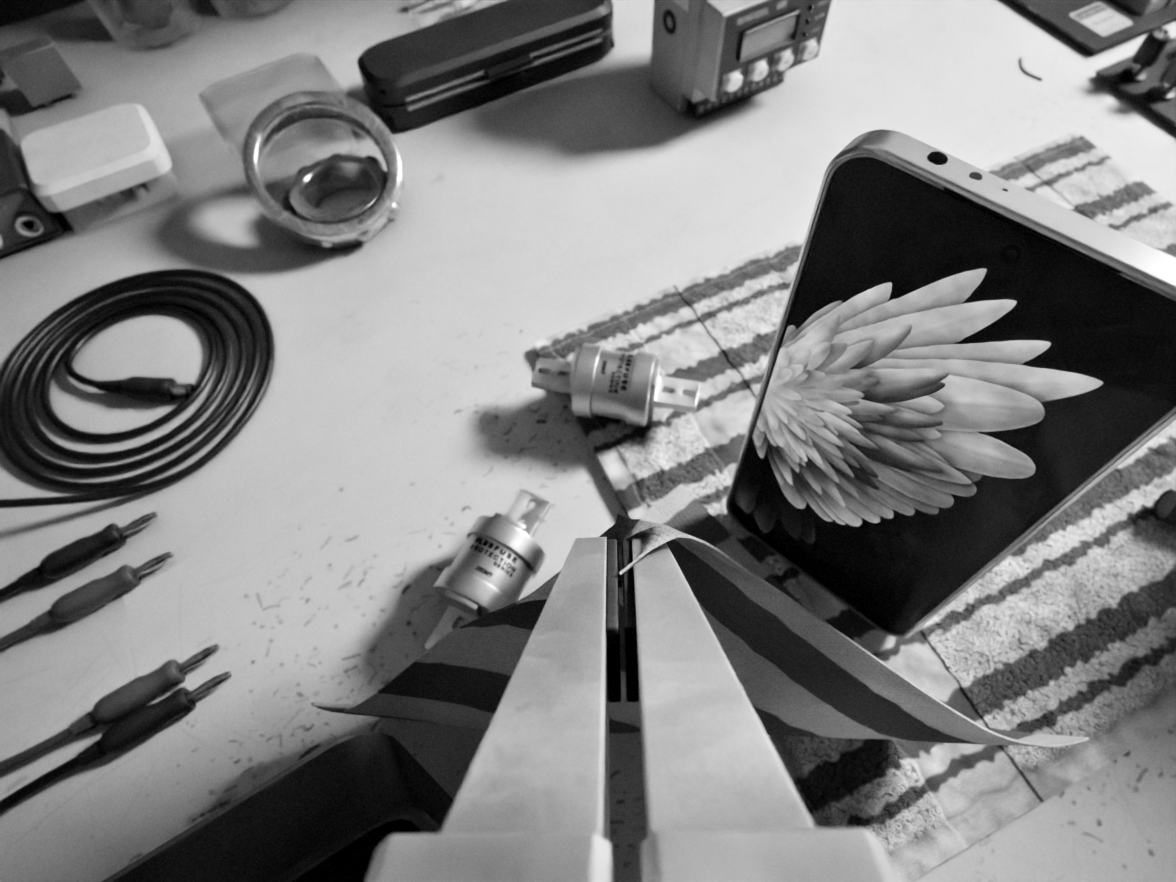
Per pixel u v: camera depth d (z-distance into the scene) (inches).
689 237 14.17
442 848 2.69
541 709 3.64
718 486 11.26
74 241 14.62
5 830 9.31
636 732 9.67
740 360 12.45
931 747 9.30
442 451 11.92
